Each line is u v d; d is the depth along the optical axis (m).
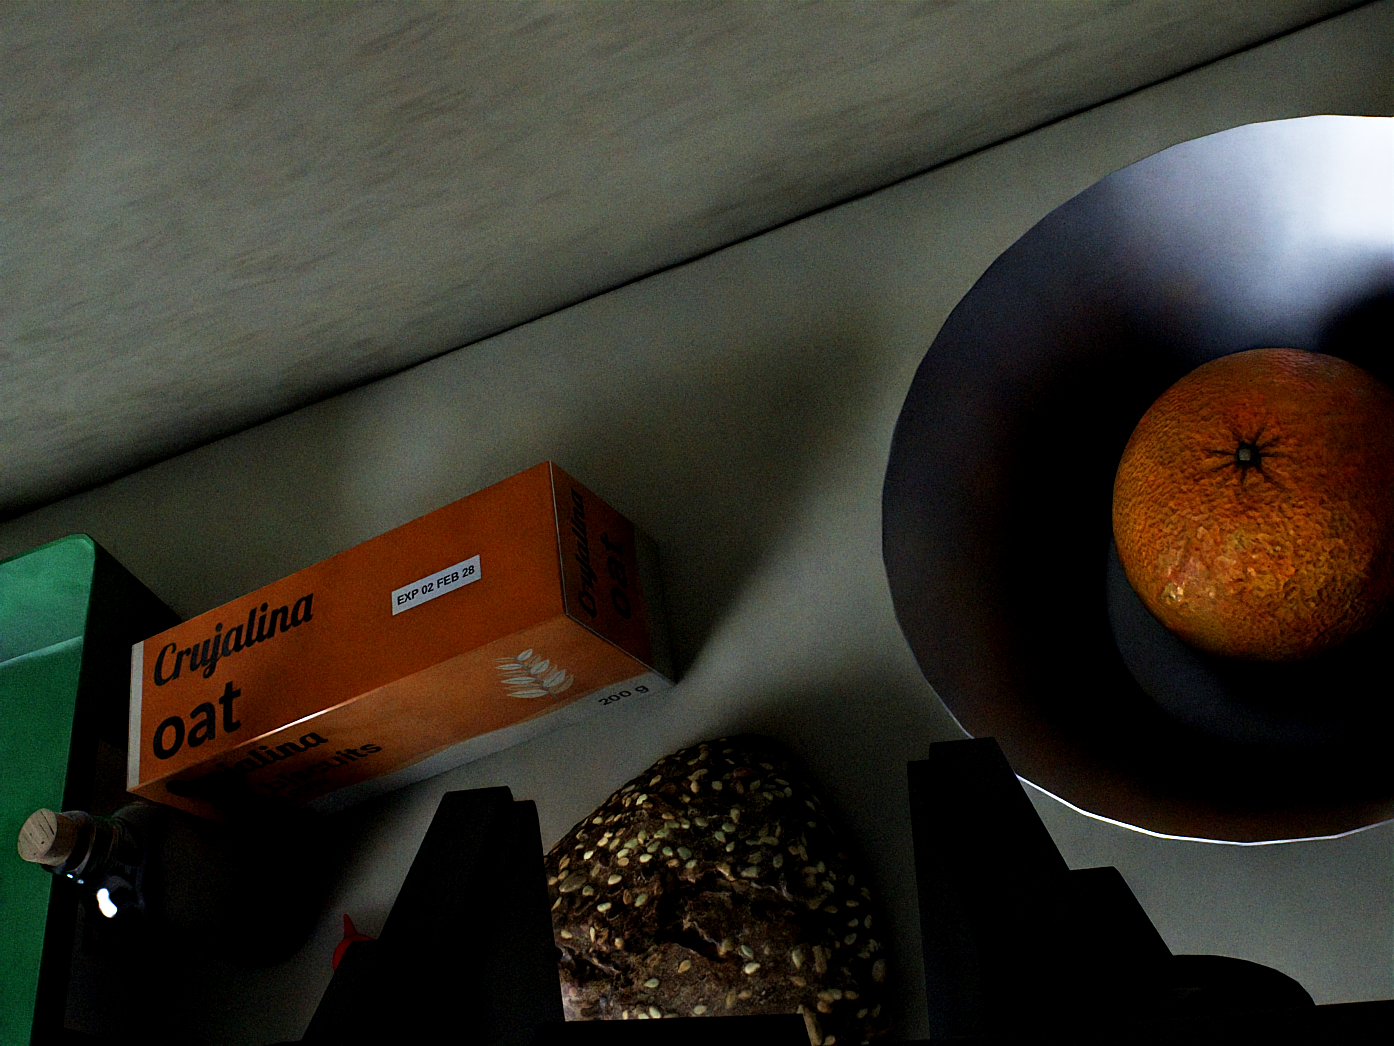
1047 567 0.442
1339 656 0.387
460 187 0.545
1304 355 0.382
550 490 0.484
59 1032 0.523
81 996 0.536
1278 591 0.367
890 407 0.513
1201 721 0.424
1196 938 0.407
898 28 0.491
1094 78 0.513
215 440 0.675
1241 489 0.368
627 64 0.499
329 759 0.523
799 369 0.536
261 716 0.506
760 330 0.550
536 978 0.128
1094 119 0.517
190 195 0.542
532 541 0.480
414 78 0.500
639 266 0.586
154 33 0.480
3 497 0.708
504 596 0.477
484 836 0.125
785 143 0.533
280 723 0.501
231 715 0.513
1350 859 0.396
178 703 0.527
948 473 0.431
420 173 0.538
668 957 0.430
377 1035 0.101
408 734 0.515
